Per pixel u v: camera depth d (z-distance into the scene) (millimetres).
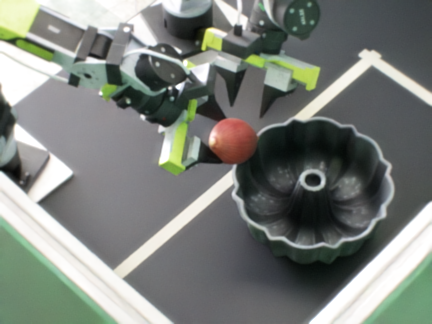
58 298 917
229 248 1804
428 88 2009
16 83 2996
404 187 1875
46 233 914
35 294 964
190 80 1554
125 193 1870
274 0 1565
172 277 1771
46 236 912
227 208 1851
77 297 874
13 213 918
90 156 1918
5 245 938
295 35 1561
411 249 903
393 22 2109
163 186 1879
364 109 1979
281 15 1544
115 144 1933
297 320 1723
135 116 1971
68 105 1987
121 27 1554
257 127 1955
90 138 1941
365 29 2098
